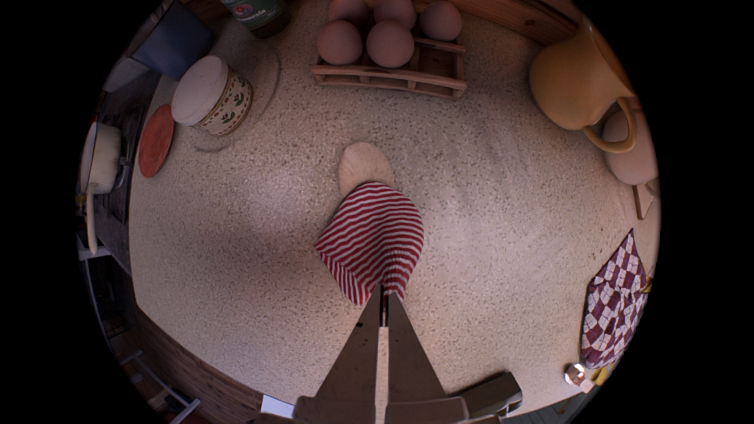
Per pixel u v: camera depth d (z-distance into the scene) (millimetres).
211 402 1275
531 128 209
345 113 226
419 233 180
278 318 237
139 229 260
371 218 193
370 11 190
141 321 1339
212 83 167
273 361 240
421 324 223
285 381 239
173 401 1138
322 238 211
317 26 227
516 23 184
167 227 251
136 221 261
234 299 241
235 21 238
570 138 203
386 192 206
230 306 242
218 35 241
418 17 189
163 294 257
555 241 208
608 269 192
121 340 1489
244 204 237
